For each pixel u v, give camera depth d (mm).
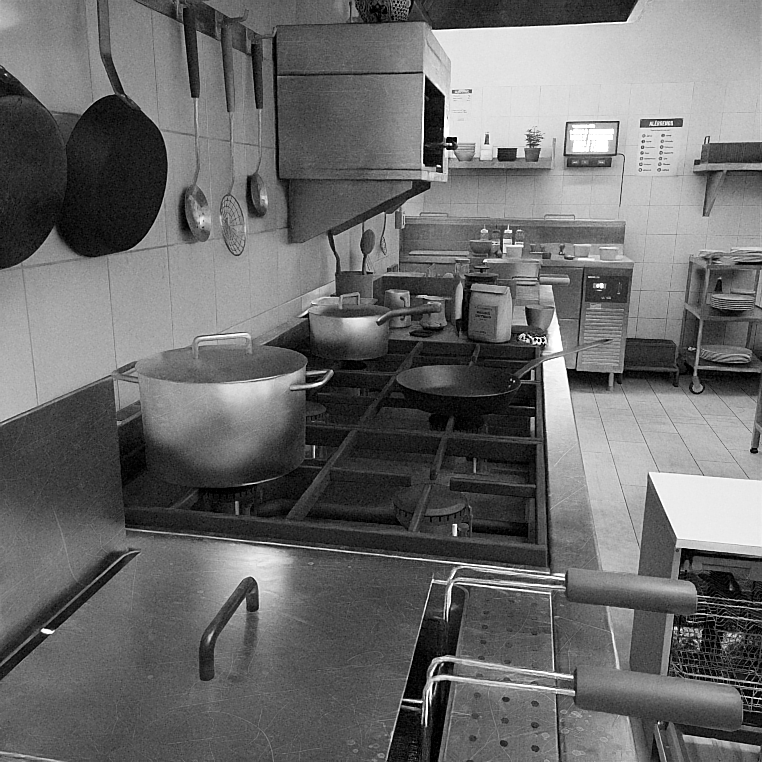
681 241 5312
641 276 5422
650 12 5006
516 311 2808
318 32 1806
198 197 1465
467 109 5376
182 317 1443
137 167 1092
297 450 1079
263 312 1886
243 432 998
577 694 549
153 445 1031
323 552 881
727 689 538
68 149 992
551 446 1253
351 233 2755
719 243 5266
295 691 635
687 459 3768
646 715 541
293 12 1980
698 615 2063
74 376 1110
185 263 1443
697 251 5307
